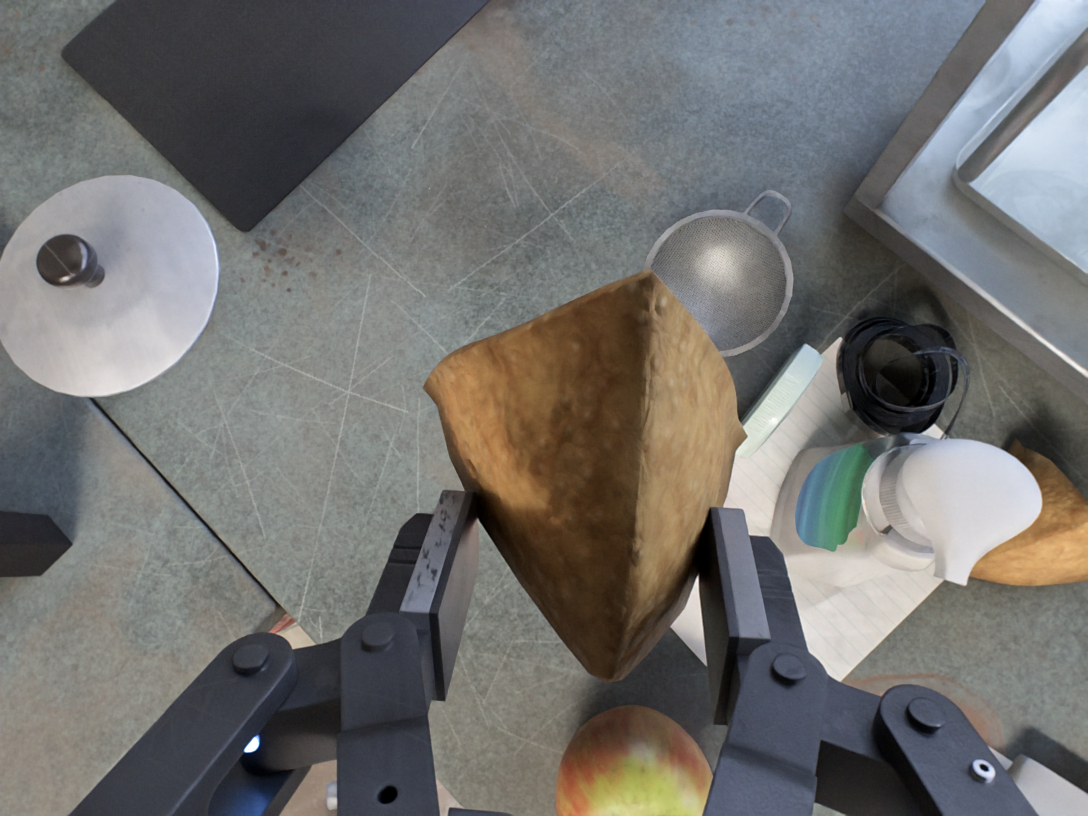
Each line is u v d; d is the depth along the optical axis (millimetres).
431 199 461
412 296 450
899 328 412
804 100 455
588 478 131
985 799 99
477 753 399
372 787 95
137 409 450
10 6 511
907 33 458
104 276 318
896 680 391
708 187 449
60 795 412
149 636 424
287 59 485
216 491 437
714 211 408
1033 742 381
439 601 130
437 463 430
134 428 448
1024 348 411
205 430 444
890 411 403
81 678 423
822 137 450
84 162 484
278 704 116
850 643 395
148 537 435
